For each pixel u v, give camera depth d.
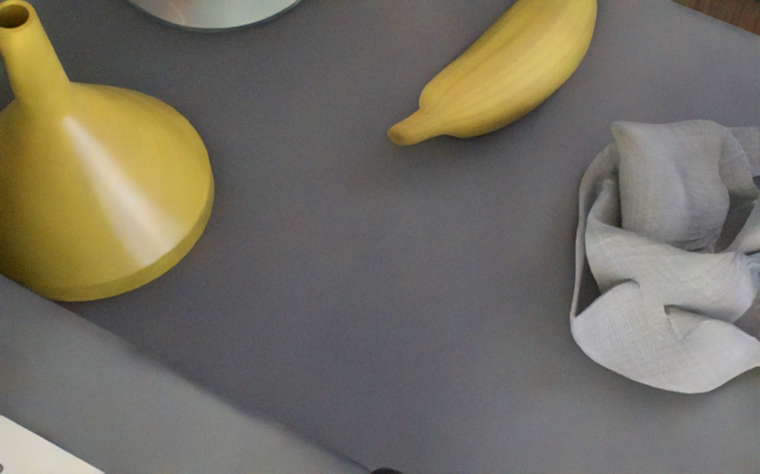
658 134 0.445
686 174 0.439
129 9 0.509
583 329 0.412
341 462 0.283
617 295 0.411
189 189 0.447
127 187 0.429
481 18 0.504
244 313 0.441
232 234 0.456
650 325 0.414
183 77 0.492
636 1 0.507
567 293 0.443
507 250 0.452
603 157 0.462
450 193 0.464
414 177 0.467
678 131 0.449
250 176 0.469
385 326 0.437
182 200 0.444
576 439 0.416
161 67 0.494
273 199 0.463
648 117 0.479
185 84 0.490
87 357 0.295
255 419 0.288
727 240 0.444
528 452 0.414
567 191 0.463
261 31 0.502
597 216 0.429
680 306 0.408
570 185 0.465
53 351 0.296
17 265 0.434
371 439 0.417
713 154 0.447
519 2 0.475
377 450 0.415
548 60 0.458
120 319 0.440
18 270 0.435
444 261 0.450
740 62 0.492
